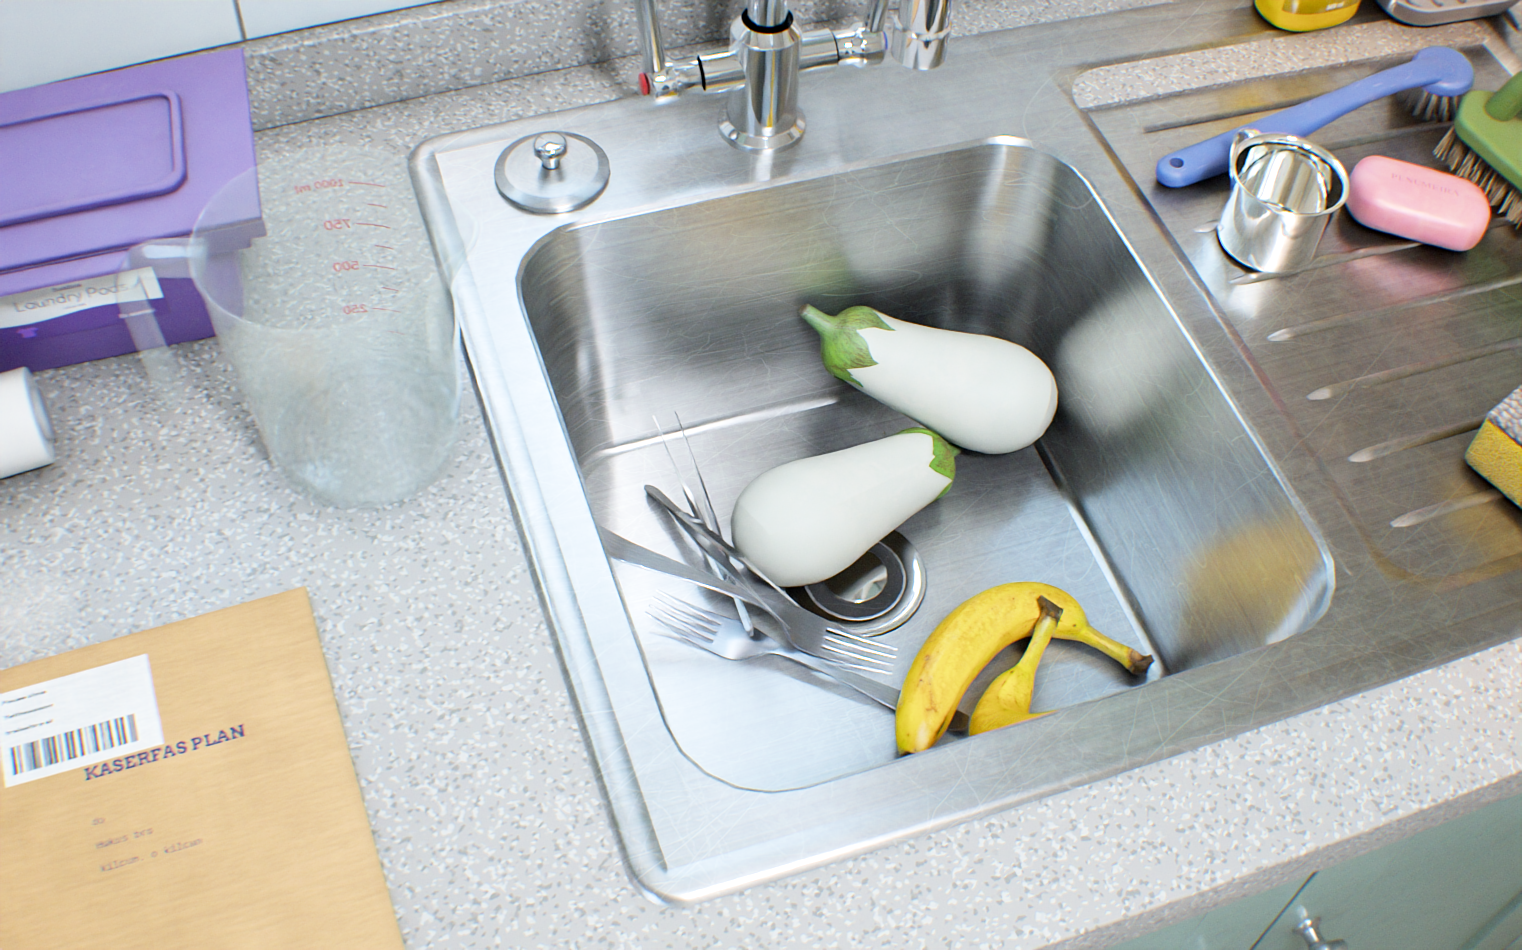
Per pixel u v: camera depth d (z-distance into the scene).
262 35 0.935
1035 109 1.007
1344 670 0.769
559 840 0.708
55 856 0.686
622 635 0.770
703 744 0.961
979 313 1.100
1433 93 1.010
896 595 1.028
